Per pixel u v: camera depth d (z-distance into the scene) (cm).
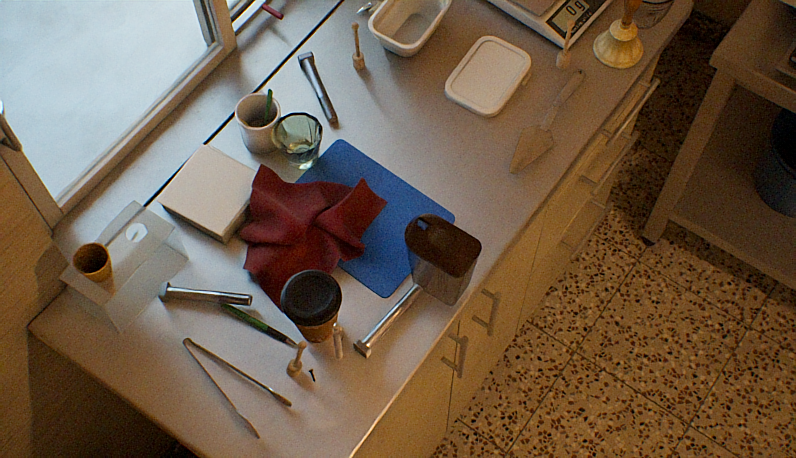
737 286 256.4
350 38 176.9
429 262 143.4
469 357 199.8
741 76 191.0
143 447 215.5
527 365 246.4
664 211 244.2
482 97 170.1
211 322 152.5
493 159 165.7
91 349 150.5
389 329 152.0
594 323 251.7
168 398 147.1
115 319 152.7
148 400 147.0
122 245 158.3
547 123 168.4
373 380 148.4
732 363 247.2
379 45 176.2
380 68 174.0
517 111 170.1
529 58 173.5
